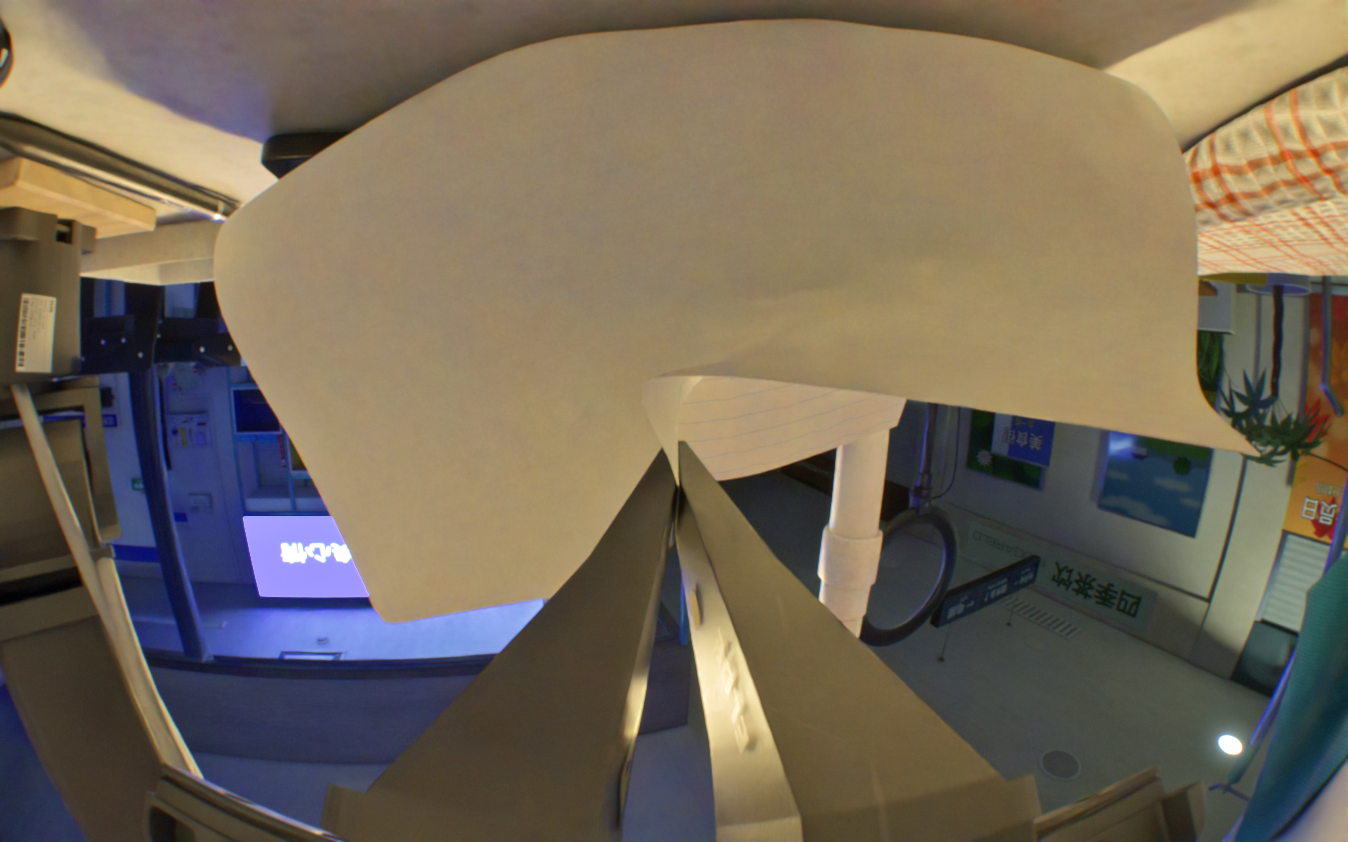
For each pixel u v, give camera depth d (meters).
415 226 0.091
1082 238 0.064
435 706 2.254
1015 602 4.425
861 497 0.225
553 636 0.054
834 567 0.233
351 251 0.094
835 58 0.063
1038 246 0.070
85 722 0.071
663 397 0.086
